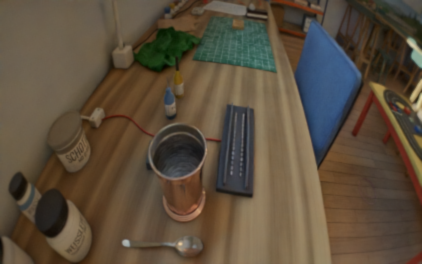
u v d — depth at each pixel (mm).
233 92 524
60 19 327
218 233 294
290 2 2765
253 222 309
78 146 318
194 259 267
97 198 307
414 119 1091
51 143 275
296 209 325
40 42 282
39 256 215
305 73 763
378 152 1552
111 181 332
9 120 226
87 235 245
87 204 296
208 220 307
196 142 289
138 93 501
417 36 2167
